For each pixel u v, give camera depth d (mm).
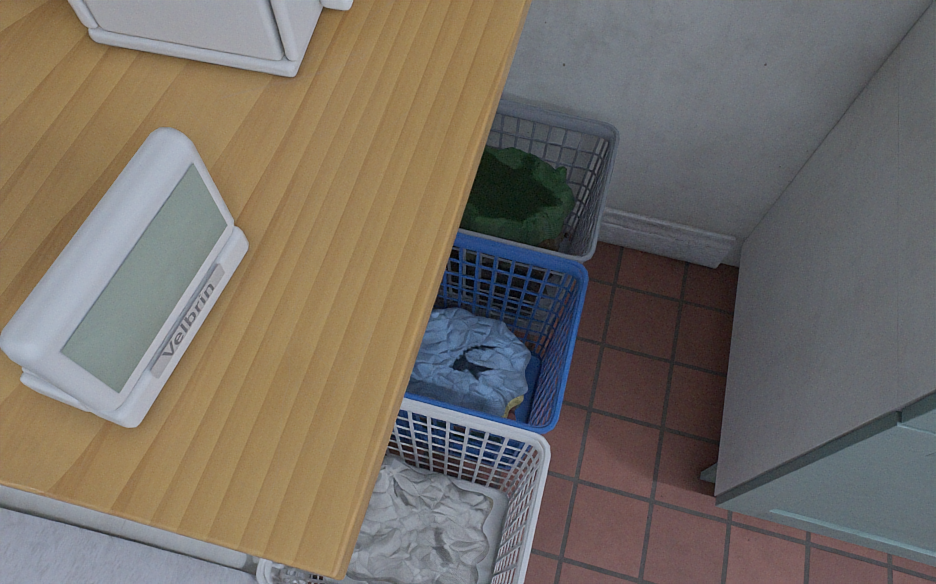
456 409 1056
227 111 277
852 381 907
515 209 1275
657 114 1287
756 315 1348
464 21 303
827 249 1095
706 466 1450
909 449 836
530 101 1341
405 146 273
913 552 1235
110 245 178
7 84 279
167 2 259
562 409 1492
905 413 775
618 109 1301
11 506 458
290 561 206
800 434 1020
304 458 219
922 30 973
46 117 273
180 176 194
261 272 247
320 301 243
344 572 217
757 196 1418
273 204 259
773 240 1364
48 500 494
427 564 1097
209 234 219
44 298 169
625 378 1528
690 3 1066
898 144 953
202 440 220
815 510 1193
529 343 1556
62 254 175
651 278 1639
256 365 232
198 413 224
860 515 1151
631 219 1578
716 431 1483
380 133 275
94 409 203
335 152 271
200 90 281
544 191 1295
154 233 191
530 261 1197
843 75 1110
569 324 1176
